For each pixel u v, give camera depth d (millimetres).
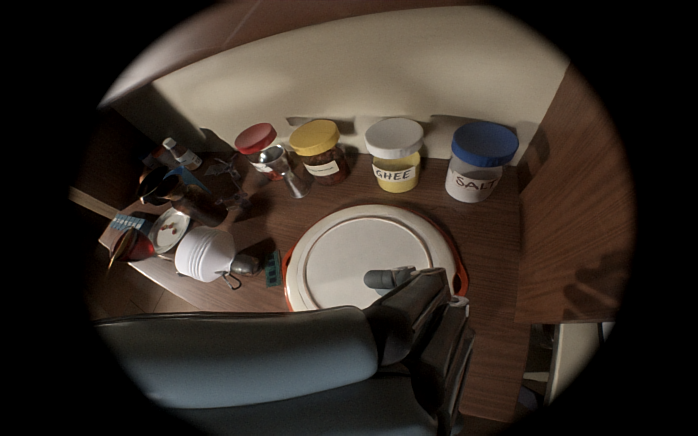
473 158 243
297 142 328
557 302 162
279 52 270
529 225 259
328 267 308
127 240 283
